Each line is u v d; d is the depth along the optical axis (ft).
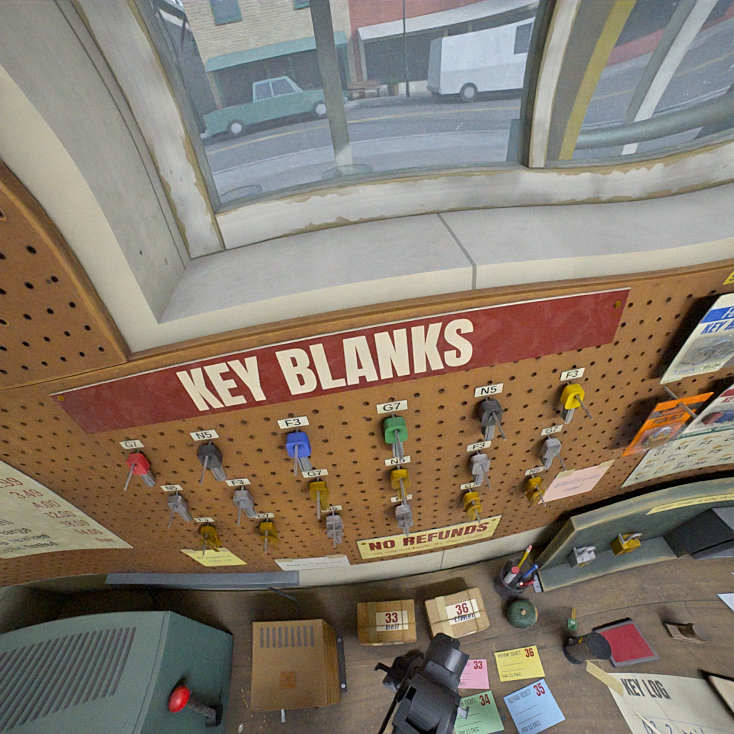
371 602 2.597
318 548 2.149
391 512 1.869
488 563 2.904
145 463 1.332
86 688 1.749
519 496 1.939
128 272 0.906
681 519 2.366
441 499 1.826
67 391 1.081
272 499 1.673
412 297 1.071
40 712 1.732
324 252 1.174
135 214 0.932
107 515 1.753
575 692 2.150
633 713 2.081
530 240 1.090
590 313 1.062
